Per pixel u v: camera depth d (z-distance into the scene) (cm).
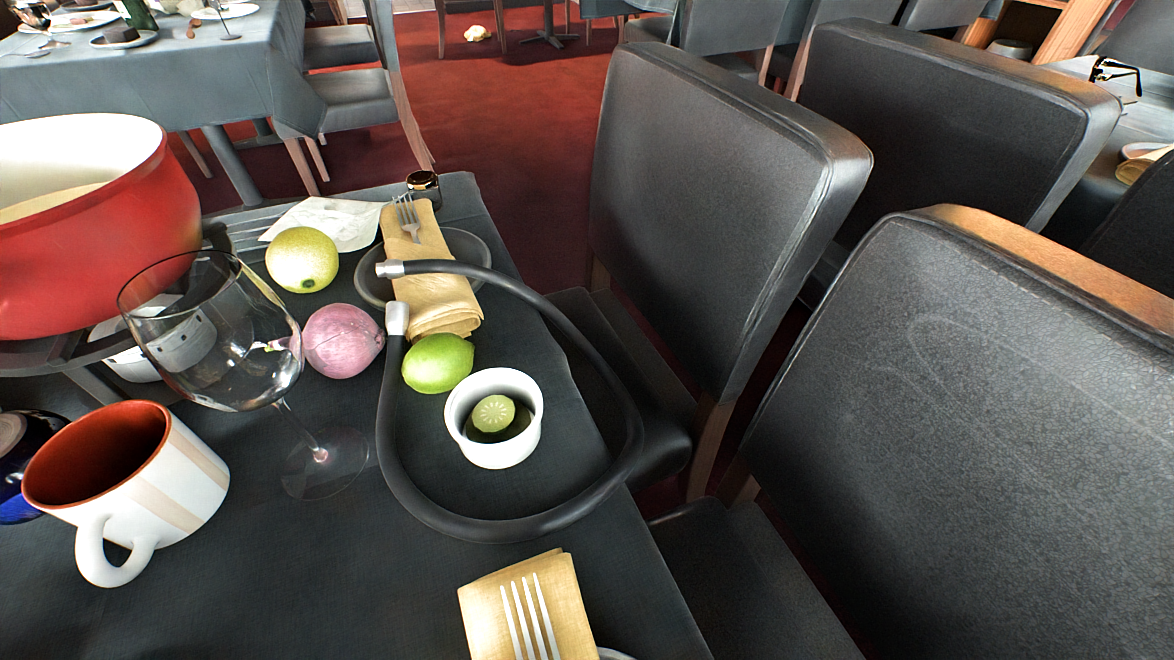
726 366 61.0
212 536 35.9
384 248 58.7
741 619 55.0
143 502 31.5
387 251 56.8
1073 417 27.7
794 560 60.9
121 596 33.0
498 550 35.0
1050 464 29.0
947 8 208.3
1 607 32.5
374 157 250.0
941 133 66.9
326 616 32.0
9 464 34.0
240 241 63.3
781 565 60.3
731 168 52.3
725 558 60.0
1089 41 286.6
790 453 49.9
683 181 59.7
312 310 54.0
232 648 30.7
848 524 44.3
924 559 37.6
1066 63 117.1
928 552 37.2
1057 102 53.5
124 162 42.4
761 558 61.0
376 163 245.0
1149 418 25.1
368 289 54.8
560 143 260.7
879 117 75.1
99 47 129.4
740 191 51.7
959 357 32.8
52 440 32.2
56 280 30.9
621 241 78.0
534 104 303.1
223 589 33.3
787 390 48.8
